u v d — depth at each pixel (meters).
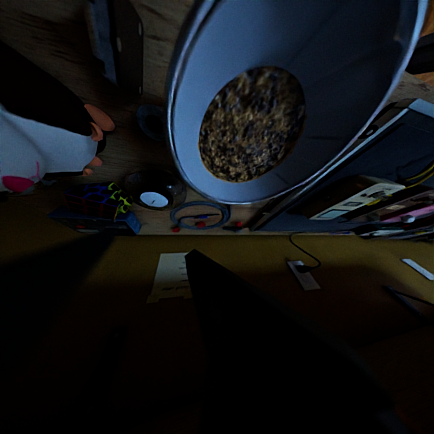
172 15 0.071
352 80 0.054
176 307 0.262
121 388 0.178
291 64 0.058
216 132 0.085
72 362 0.187
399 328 0.316
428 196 0.186
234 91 0.066
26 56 0.079
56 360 0.185
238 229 0.359
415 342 0.265
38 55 0.079
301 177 0.102
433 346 0.248
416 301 0.389
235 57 0.051
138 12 0.069
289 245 0.478
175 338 0.227
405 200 0.193
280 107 0.074
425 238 0.715
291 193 0.219
